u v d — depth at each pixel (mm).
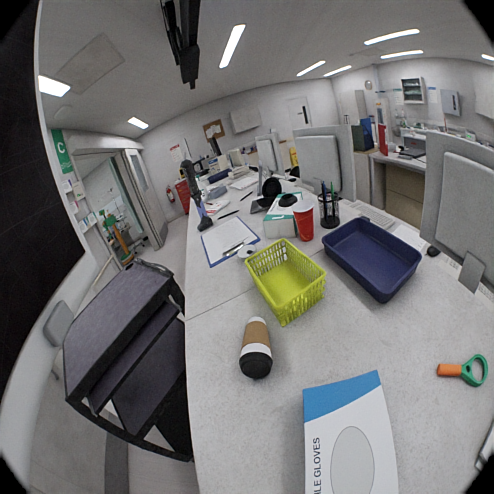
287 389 287
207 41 1503
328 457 135
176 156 4952
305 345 344
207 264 718
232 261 676
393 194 1867
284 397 277
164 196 5285
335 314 371
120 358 559
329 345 323
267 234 708
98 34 547
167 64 1645
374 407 157
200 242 900
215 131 4988
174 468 794
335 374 274
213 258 729
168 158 4904
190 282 659
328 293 423
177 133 4706
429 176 345
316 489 107
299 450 195
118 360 552
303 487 144
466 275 244
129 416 609
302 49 2357
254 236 757
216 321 476
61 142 1254
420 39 970
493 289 148
